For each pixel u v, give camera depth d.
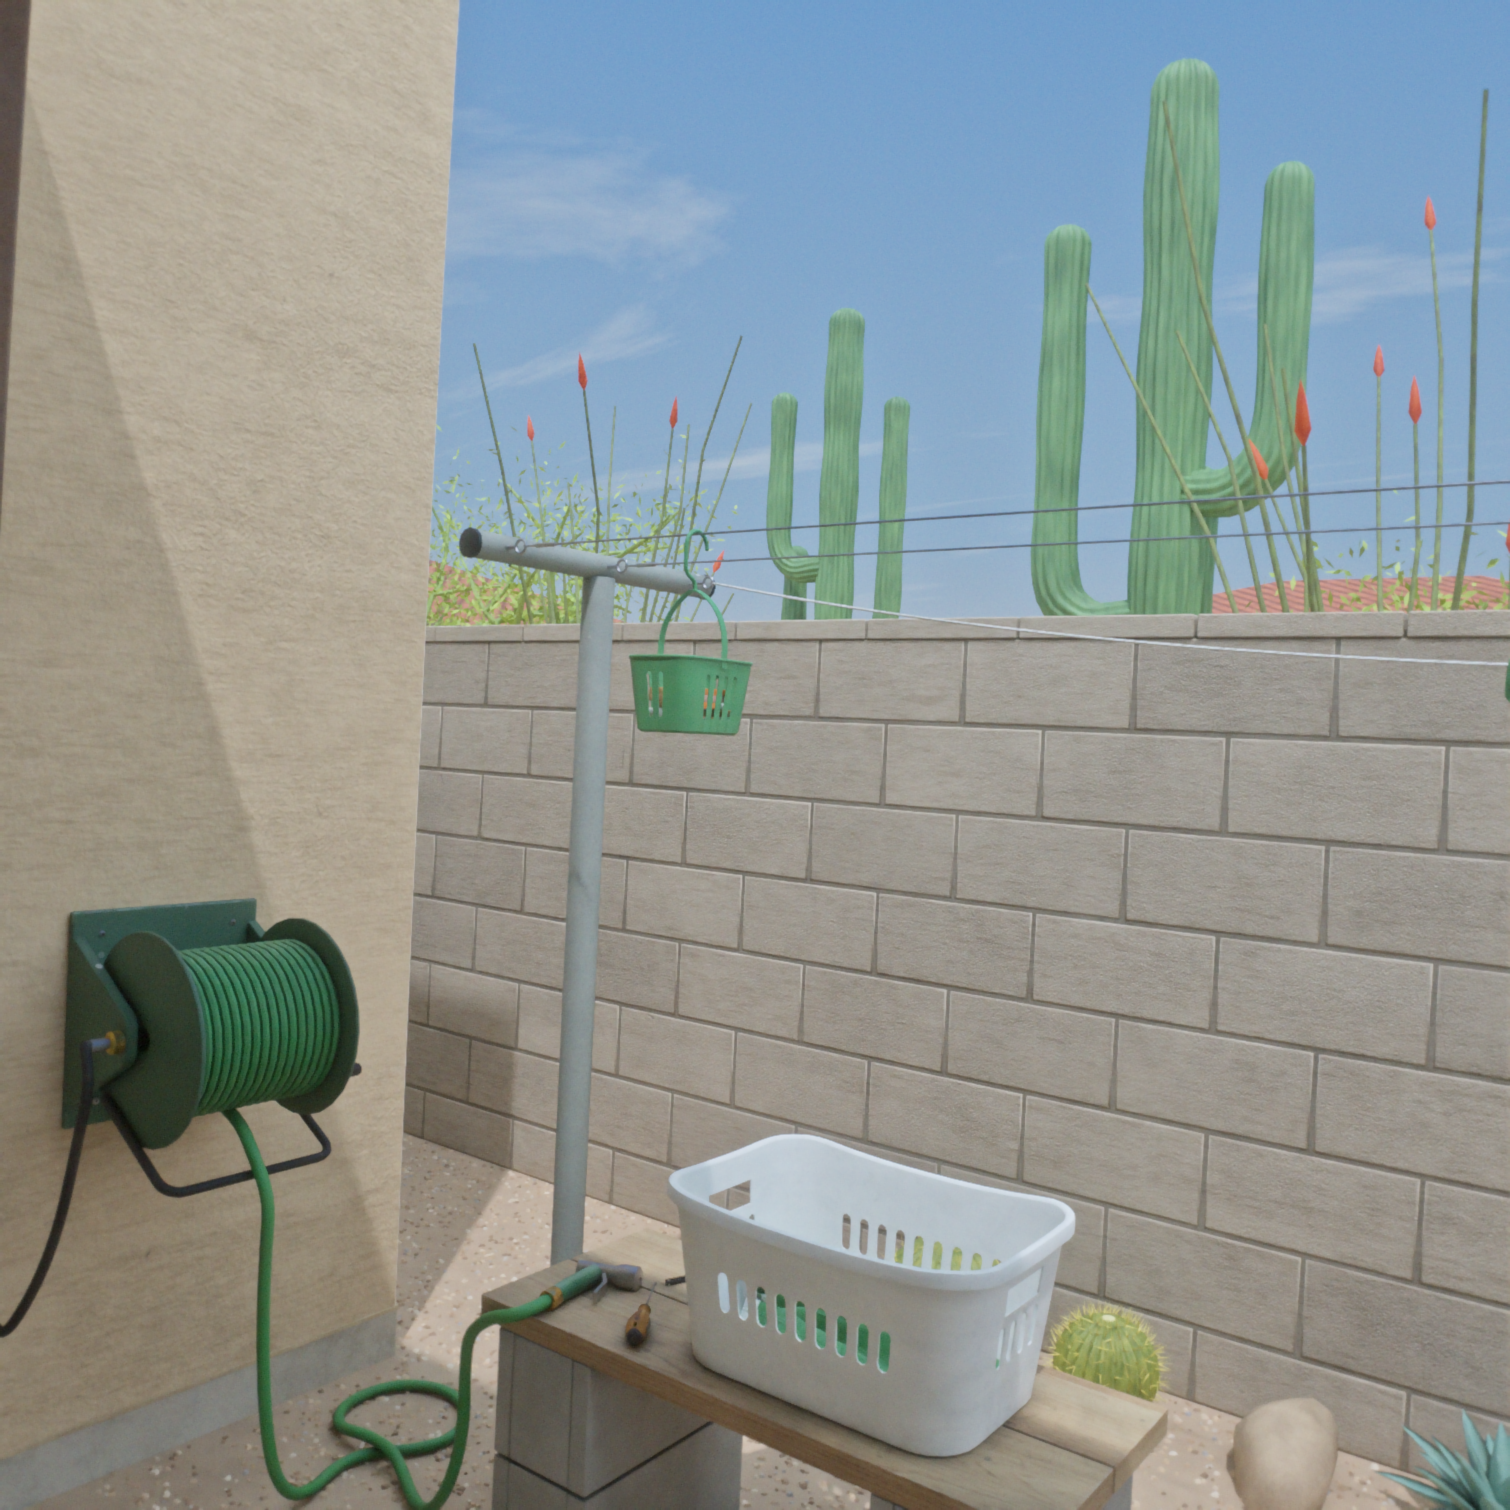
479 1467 2.315
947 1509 1.542
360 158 2.524
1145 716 2.773
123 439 2.179
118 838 2.202
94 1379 2.202
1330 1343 2.517
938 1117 3.043
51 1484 2.147
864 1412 1.665
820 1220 2.068
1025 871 2.929
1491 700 2.383
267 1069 2.085
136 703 2.218
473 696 4.042
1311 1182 2.548
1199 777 2.701
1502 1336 2.342
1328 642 2.556
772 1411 1.720
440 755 4.131
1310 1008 2.558
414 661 2.684
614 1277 2.076
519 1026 3.884
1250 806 2.638
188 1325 2.338
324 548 2.501
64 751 2.124
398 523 2.637
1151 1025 2.750
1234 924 2.651
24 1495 2.111
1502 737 2.370
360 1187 2.629
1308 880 2.567
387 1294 2.694
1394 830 2.476
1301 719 2.583
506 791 3.942
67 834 2.133
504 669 3.961
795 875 3.303
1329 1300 2.521
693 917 3.497
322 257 2.468
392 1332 2.706
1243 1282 2.620
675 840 3.541
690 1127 3.485
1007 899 2.953
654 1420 2.014
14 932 2.072
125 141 2.156
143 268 2.192
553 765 3.826
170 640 2.262
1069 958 2.861
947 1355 1.600
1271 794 2.614
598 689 2.403
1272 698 2.618
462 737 4.067
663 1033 3.549
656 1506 2.027
